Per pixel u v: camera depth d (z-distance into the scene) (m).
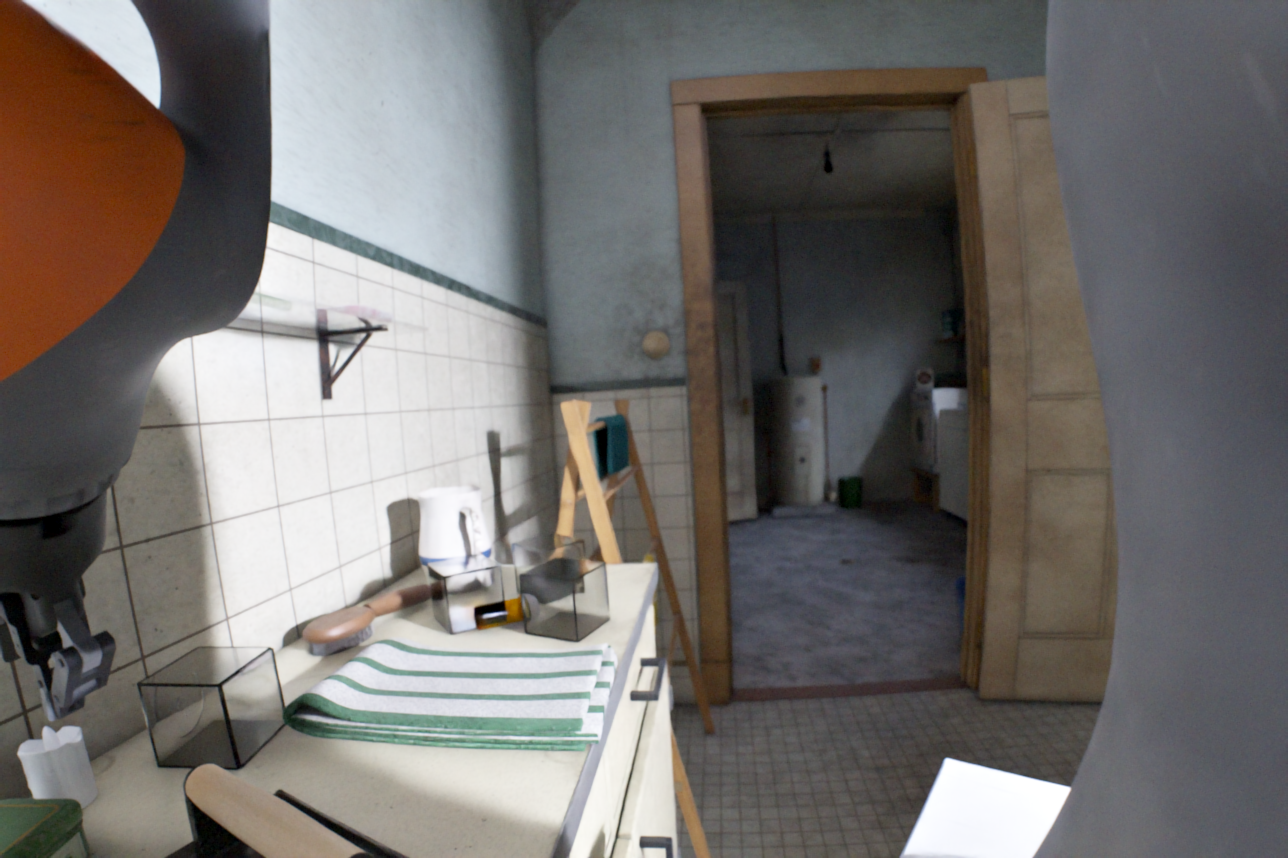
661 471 1.918
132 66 0.459
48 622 0.240
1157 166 0.124
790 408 4.930
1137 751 0.129
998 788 0.311
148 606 0.474
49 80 0.137
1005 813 0.289
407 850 0.324
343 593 0.785
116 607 0.441
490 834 0.341
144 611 0.469
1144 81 0.118
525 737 0.440
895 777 1.472
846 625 2.581
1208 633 0.109
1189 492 0.119
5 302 0.150
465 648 0.647
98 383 0.194
